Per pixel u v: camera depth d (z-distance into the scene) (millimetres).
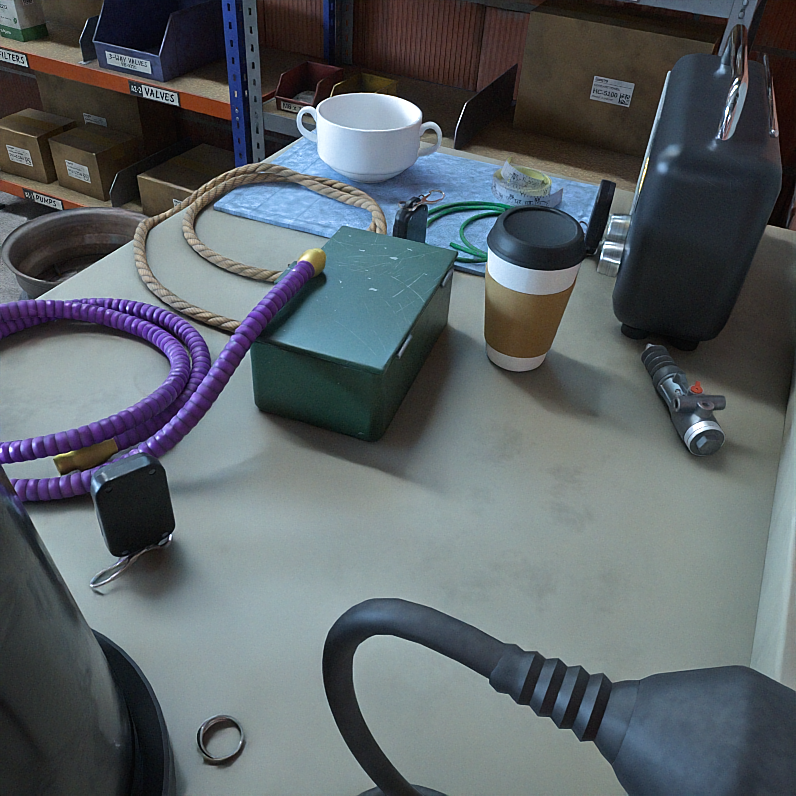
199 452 483
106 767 272
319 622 394
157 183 2208
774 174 496
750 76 630
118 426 455
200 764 337
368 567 422
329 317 494
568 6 1745
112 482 375
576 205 774
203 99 1908
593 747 352
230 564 419
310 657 379
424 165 827
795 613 361
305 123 1817
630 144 1761
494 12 1953
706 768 118
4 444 441
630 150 1769
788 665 340
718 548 447
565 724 134
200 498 454
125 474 379
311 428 505
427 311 526
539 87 1783
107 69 2019
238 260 663
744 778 115
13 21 2119
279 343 470
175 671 369
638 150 1761
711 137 520
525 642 392
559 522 455
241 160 1959
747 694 123
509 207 755
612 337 606
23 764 224
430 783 336
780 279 691
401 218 623
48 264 2199
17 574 221
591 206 774
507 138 1815
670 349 598
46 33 2195
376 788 327
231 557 422
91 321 570
